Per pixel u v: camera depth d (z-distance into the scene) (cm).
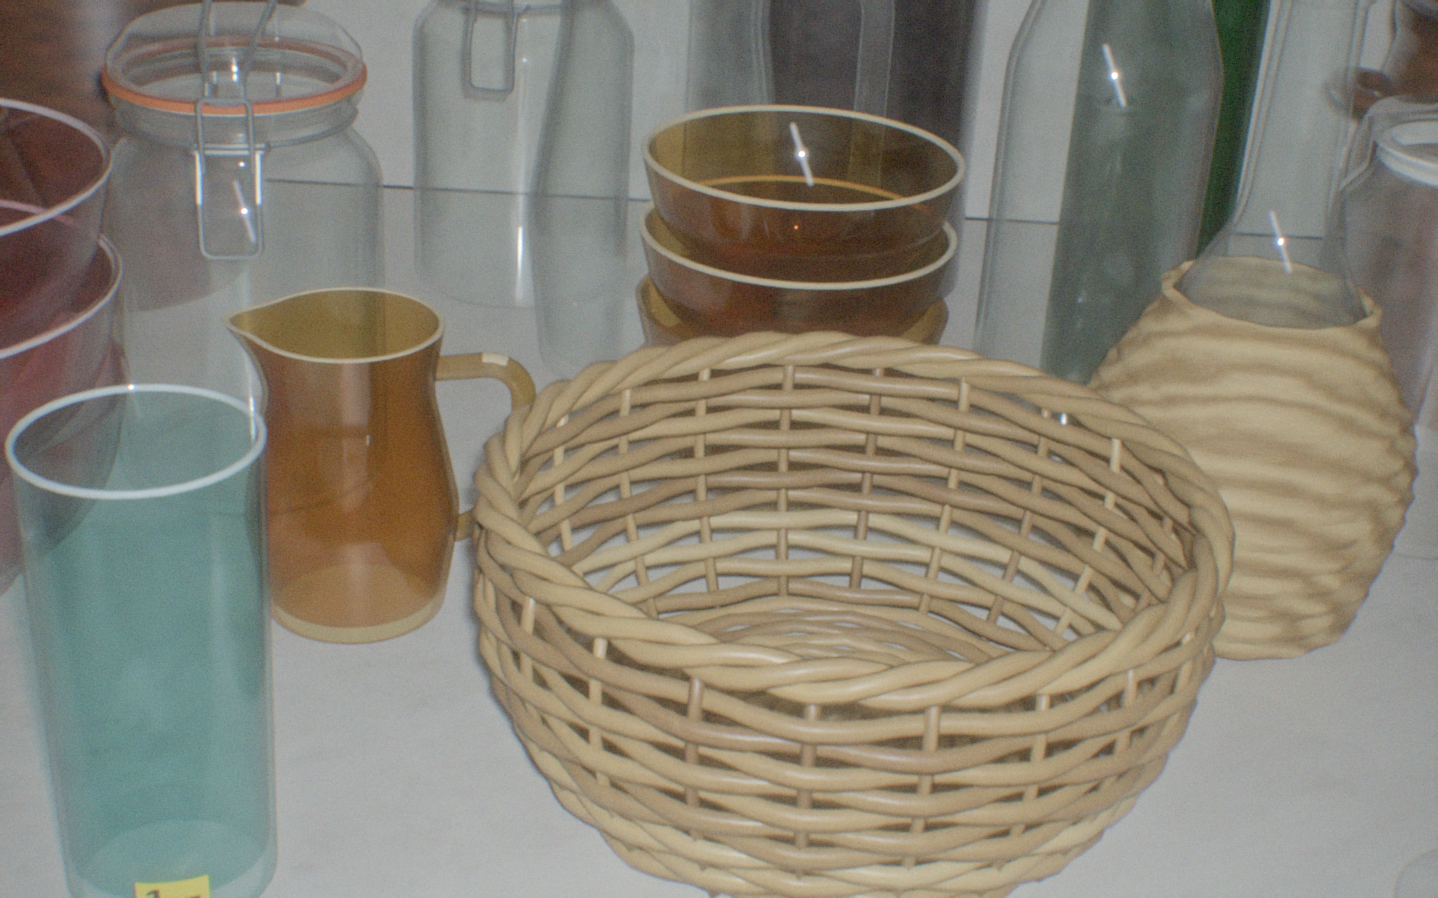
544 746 57.1
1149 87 108.2
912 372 70.2
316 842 59.2
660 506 70.9
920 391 70.7
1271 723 67.8
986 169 110.2
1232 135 109.3
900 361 69.8
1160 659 55.1
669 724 52.6
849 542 72.4
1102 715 53.7
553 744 56.7
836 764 64.3
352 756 63.1
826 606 72.0
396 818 60.4
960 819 53.4
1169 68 107.7
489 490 58.5
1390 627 74.0
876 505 72.2
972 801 52.9
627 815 55.8
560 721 56.1
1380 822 63.1
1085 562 68.5
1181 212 111.3
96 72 86.2
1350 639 73.1
